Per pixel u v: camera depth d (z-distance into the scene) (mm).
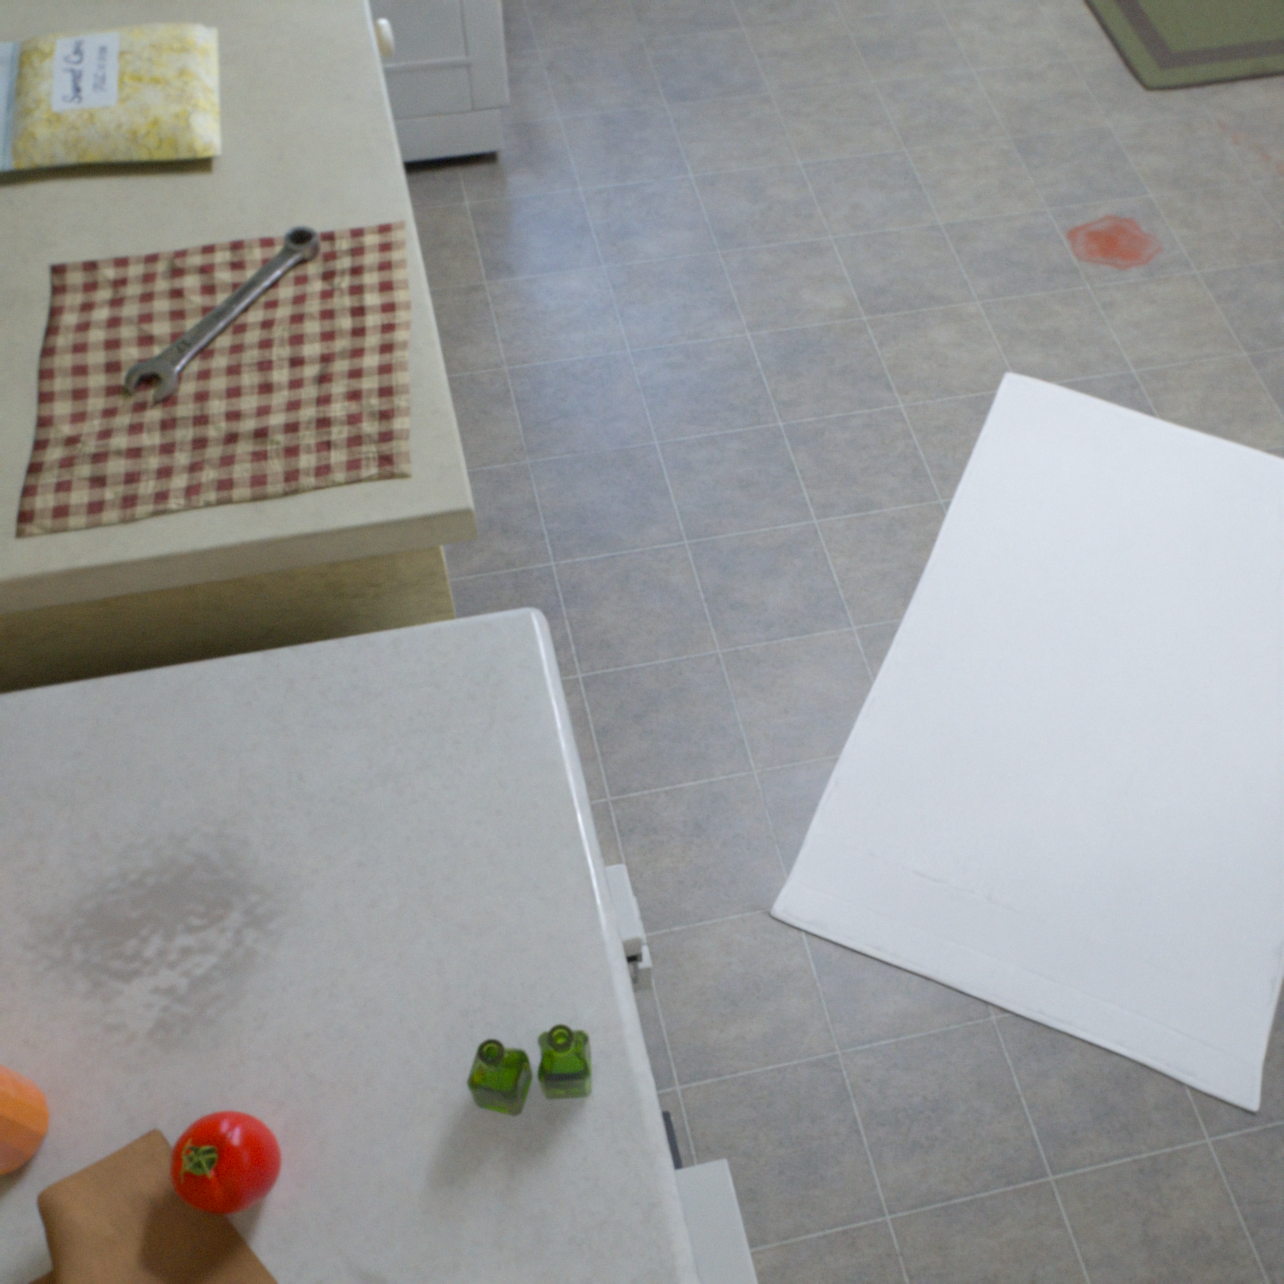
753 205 2396
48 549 855
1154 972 1721
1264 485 2122
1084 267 2353
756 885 1762
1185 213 2432
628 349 2215
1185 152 2515
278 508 878
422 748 854
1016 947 1730
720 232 2359
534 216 2360
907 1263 1542
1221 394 2220
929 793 1833
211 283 972
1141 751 1879
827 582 2003
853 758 1855
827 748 1866
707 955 1712
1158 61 2636
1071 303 2309
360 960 785
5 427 901
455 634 897
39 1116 711
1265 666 1956
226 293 968
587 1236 716
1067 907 1759
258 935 790
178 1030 761
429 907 803
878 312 2280
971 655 1945
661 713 1882
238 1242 705
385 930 795
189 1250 695
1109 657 1953
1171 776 1861
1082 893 1770
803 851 1784
